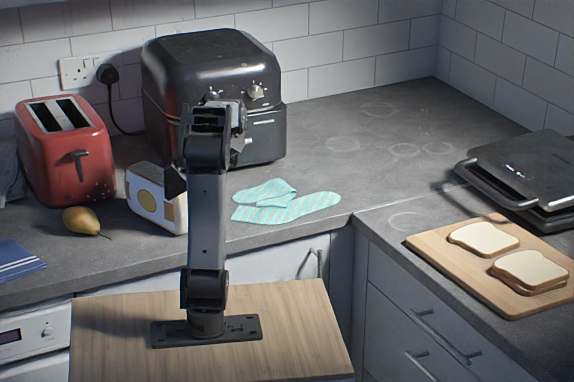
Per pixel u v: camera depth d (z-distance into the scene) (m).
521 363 1.896
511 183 2.275
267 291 2.038
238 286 2.052
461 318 2.078
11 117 2.521
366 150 2.595
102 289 2.157
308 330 1.927
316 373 1.818
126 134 2.641
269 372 1.820
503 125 2.726
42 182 2.288
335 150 2.594
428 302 2.175
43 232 2.239
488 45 2.779
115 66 2.560
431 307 2.170
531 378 1.923
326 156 2.564
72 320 1.952
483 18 2.768
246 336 1.894
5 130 2.531
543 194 2.212
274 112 2.417
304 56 2.799
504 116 2.775
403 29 2.898
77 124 2.418
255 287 2.050
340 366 1.835
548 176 2.274
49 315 2.132
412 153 2.581
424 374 2.277
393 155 2.571
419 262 2.142
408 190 2.413
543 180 2.261
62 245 2.193
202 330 1.876
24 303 2.064
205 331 1.877
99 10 2.479
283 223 2.277
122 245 2.194
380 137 2.660
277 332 1.921
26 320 2.114
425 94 2.903
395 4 2.843
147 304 1.998
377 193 2.399
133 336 1.909
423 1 2.879
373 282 2.370
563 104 2.581
